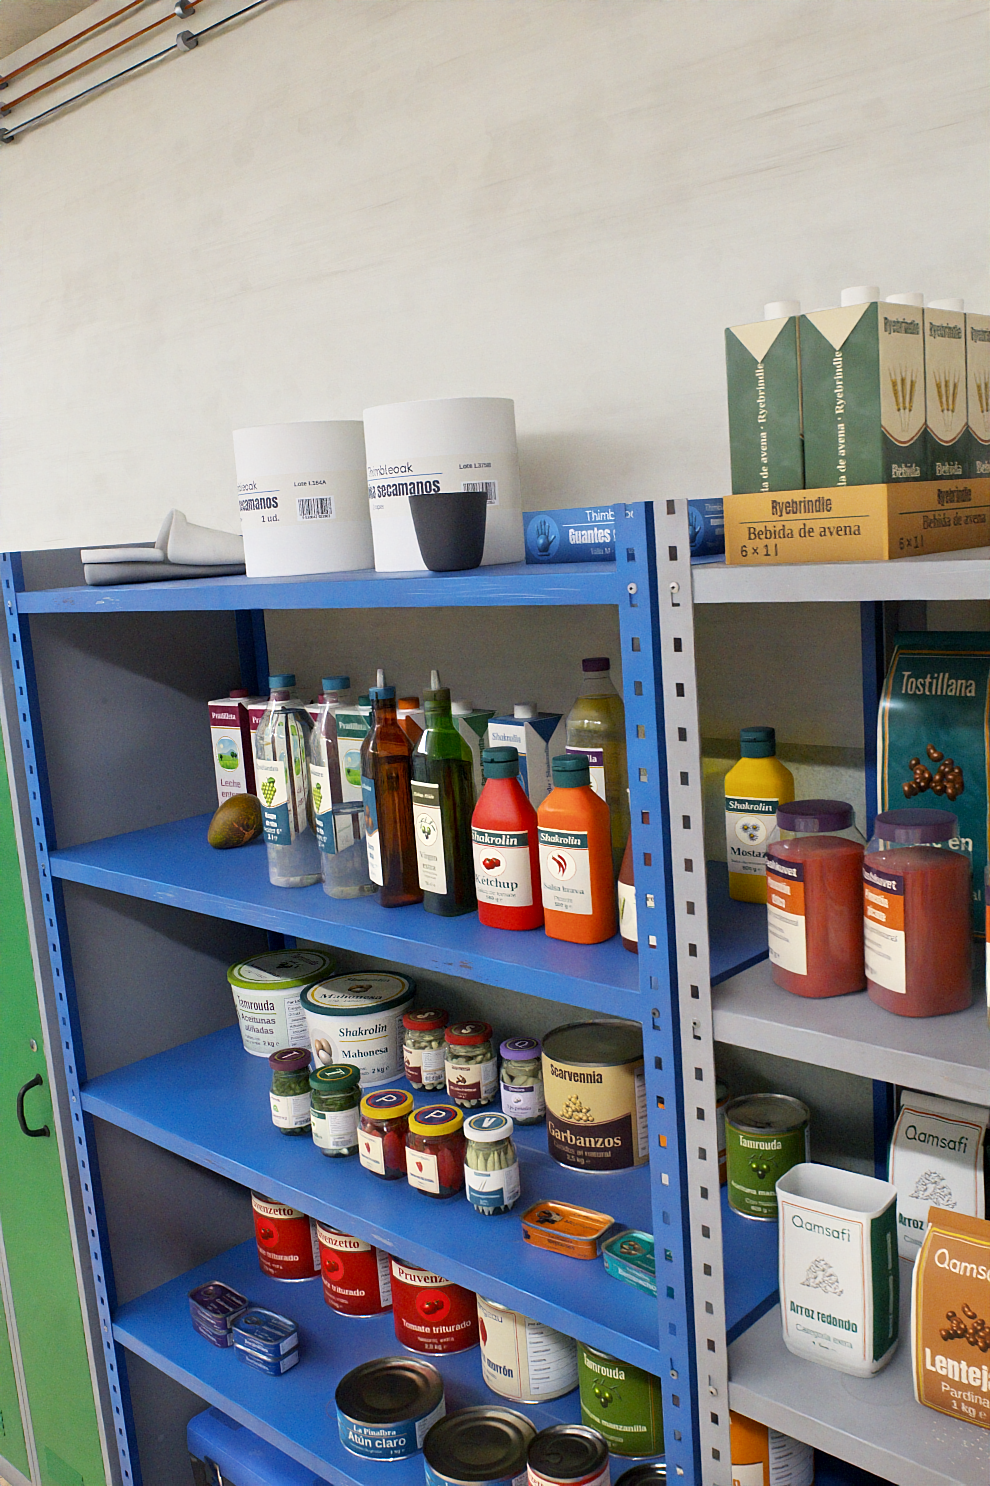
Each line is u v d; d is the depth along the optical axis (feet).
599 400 5.793
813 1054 3.842
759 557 3.819
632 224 5.529
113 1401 7.296
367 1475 5.852
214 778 7.742
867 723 5.172
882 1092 5.395
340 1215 5.554
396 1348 6.765
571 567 4.542
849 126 4.830
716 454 5.442
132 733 7.334
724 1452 4.315
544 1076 5.825
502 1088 6.165
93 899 7.219
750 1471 5.396
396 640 6.916
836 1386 4.199
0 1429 8.480
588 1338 4.669
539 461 6.076
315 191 6.773
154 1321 7.146
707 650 5.631
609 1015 6.346
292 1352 6.640
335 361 6.880
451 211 6.183
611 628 5.956
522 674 6.362
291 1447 6.132
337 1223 5.579
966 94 4.530
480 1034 6.331
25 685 6.604
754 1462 5.387
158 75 7.479
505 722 5.754
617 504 3.980
